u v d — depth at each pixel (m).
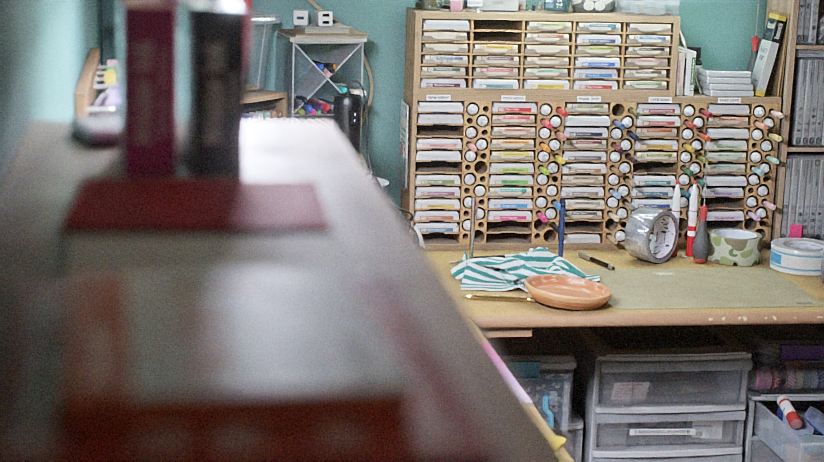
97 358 0.547
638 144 3.298
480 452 0.502
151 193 1.001
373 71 3.315
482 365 0.674
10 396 0.541
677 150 3.312
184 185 1.031
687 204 3.321
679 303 2.909
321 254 0.851
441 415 0.536
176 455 0.491
